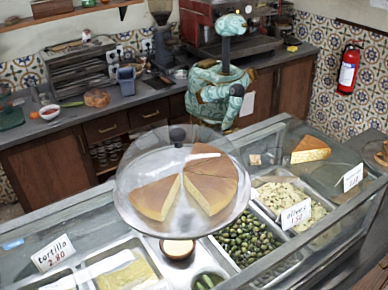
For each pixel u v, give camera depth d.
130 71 2.258
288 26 2.961
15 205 2.600
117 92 2.242
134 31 2.514
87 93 2.046
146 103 2.198
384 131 2.628
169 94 2.254
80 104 2.066
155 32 2.425
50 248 0.547
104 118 2.076
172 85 2.294
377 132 1.396
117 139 2.462
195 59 2.718
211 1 2.188
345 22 2.576
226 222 0.559
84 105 2.104
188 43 2.622
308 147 0.769
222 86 1.514
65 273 0.762
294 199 0.929
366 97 2.678
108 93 2.074
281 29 2.957
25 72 2.202
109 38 2.264
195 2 2.317
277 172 1.057
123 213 0.584
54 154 2.005
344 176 0.671
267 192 1.000
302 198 0.934
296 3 2.970
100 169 2.338
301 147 0.771
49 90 2.344
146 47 2.631
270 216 0.918
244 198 0.609
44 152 1.959
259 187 1.032
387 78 2.435
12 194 2.598
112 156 2.464
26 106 2.145
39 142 1.902
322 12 2.754
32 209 2.101
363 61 2.578
